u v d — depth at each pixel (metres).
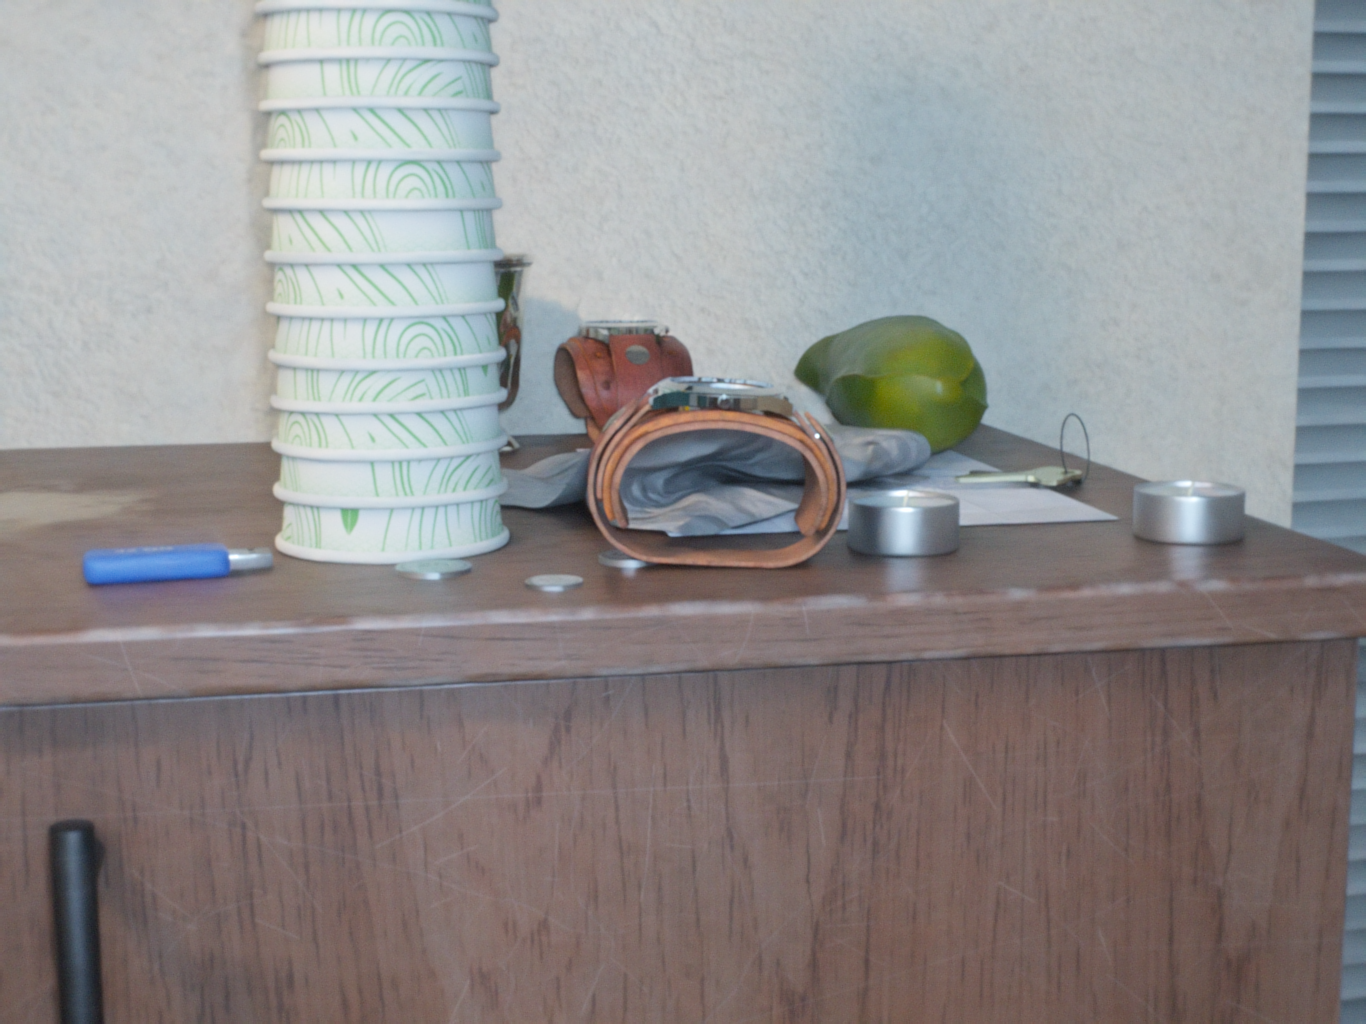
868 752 0.636
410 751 0.607
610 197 1.011
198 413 0.988
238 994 0.609
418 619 0.590
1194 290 1.079
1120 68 1.052
